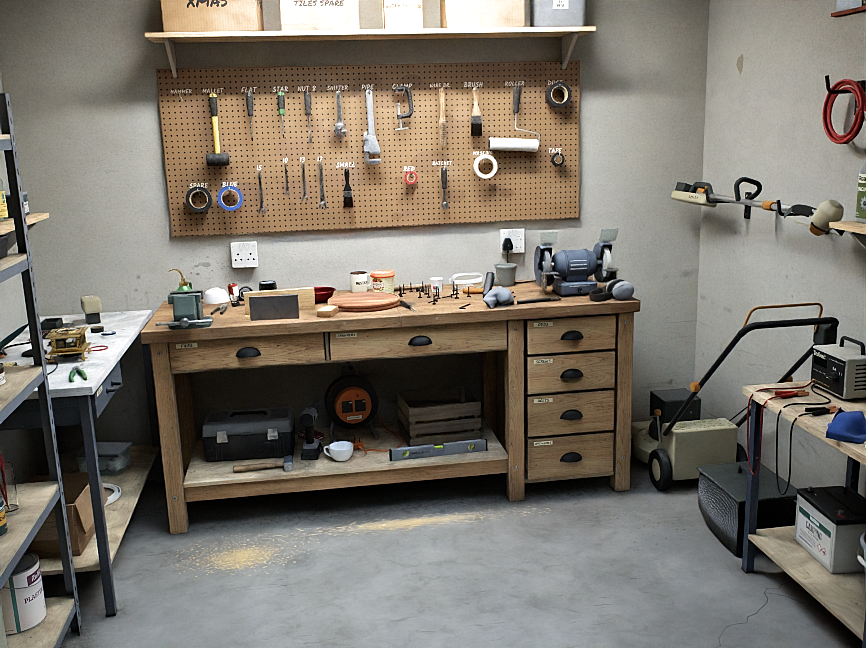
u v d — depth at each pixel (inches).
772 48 144.68
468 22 149.97
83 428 114.81
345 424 162.19
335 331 141.97
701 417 179.97
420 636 114.19
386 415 173.20
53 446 110.39
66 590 116.27
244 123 155.59
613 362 150.98
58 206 154.76
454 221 165.58
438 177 163.23
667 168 171.05
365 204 162.20
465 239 167.79
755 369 156.97
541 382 149.68
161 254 159.41
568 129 165.12
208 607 122.71
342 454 150.85
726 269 165.28
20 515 102.64
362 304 145.86
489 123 162.50
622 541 138.22
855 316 127.47
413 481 164.02
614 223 171.84
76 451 162.81
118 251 158.09
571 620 116.79
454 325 144.94
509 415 150.34
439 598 123.21
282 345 141.09
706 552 133.92
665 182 171.62
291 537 143.00
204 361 139.66
